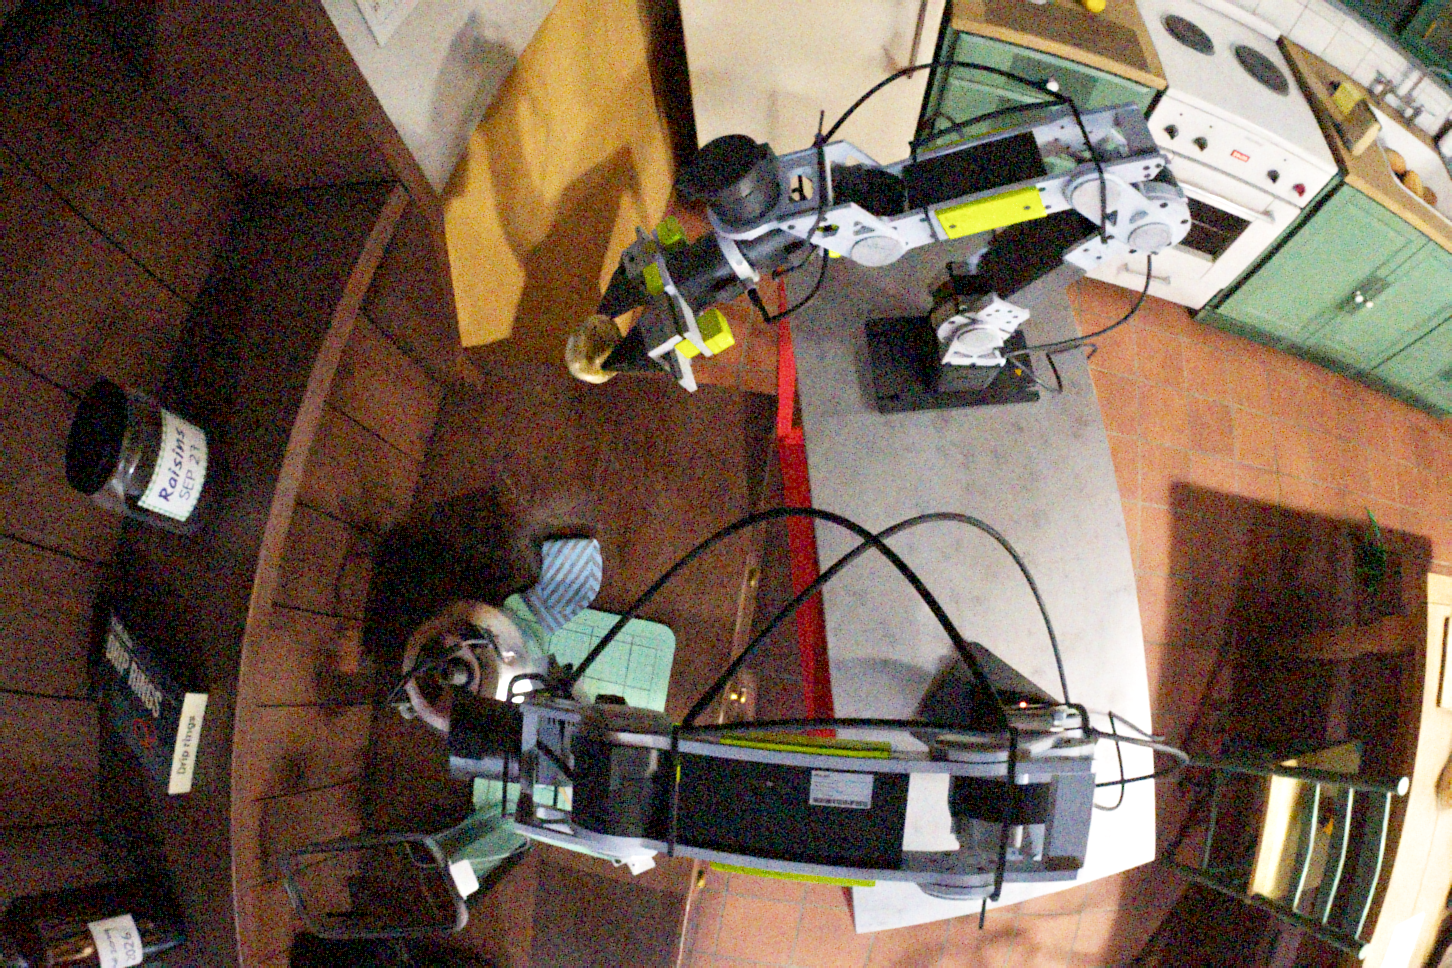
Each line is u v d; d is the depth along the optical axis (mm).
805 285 834
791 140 1521
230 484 327
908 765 287
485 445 817
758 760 303
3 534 193
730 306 1873
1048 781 314
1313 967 1233
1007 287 575
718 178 453
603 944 648
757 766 304
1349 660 1554
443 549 781
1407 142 1134
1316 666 1558
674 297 545
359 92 309
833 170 511
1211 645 1596
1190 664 1584
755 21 1156
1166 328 1866
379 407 688
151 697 266
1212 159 1210
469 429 824
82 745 252
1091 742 338
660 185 1785
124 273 282
